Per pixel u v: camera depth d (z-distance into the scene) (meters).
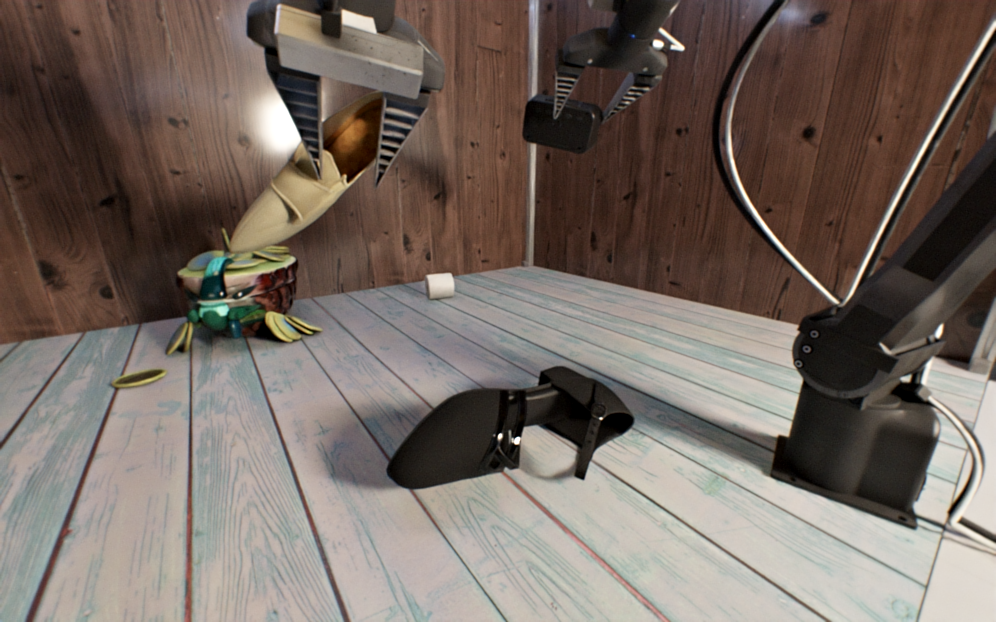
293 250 0.896
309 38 0.244
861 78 0.619
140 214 0.728
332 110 0.876
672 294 0.943
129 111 0.688
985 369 0.547
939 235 0.258
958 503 0.298
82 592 0.255
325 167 0.414
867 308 0.284
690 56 0.813
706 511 0.319
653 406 0.472
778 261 0.755
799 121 0.691
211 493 0.338
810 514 0.315
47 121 0.636
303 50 0.247
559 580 0.263
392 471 0.309
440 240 1.116
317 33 0.247
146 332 0.719
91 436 0.417
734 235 0.809
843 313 0.299
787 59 0.688
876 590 0.256
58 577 0.265
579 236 1.142
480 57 1.057
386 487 0.345
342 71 0.264
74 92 0.645
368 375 0.552
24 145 0.627
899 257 0.277
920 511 0.318
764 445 0.400
